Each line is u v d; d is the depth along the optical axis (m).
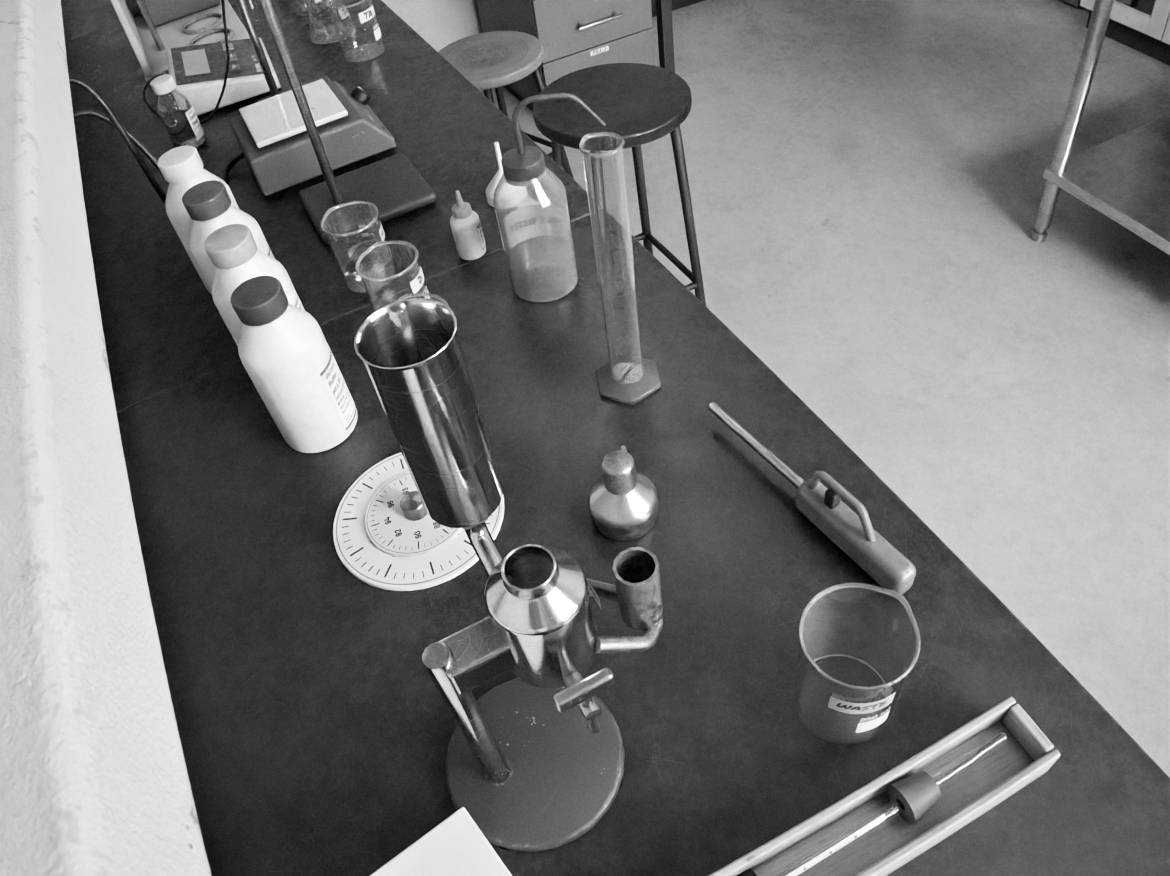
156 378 0.909
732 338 0.841
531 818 0.551
